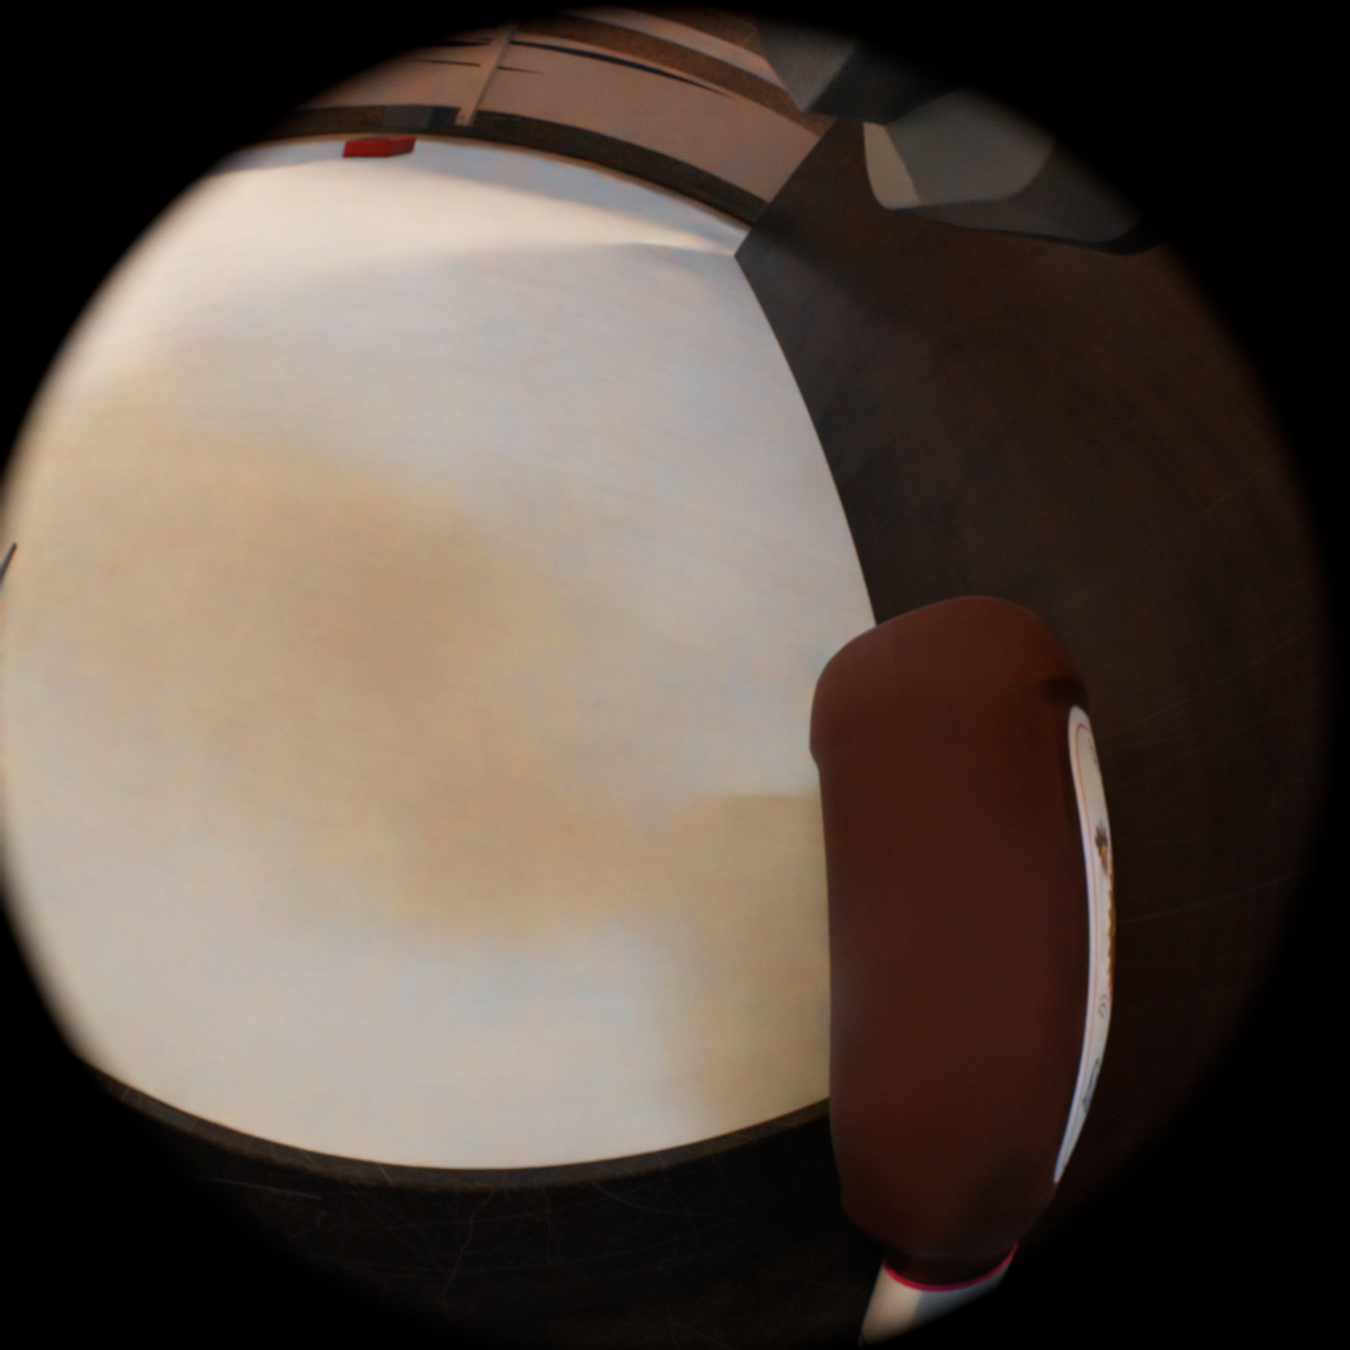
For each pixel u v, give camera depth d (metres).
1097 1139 0.068
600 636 0.191
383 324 0.207
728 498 0.266
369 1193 0.064
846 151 0.313
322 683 0.135
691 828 0.176
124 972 0.062
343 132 0.474
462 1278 0.055
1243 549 0.075
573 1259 0.074
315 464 0.159
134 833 0.083
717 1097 0.135
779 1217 0.104
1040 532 0.179
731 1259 0.088
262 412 0.153
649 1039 0.137
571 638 0.185
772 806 0.196
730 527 0.255
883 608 0.279
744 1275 0.082
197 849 0.095
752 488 0.282
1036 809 0.053
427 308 0.228
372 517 0.164
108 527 0.099
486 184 0.410
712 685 0.206
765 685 0.221
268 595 0.134
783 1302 0.060
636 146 1.022
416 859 0.130
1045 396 0.166
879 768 0.072
